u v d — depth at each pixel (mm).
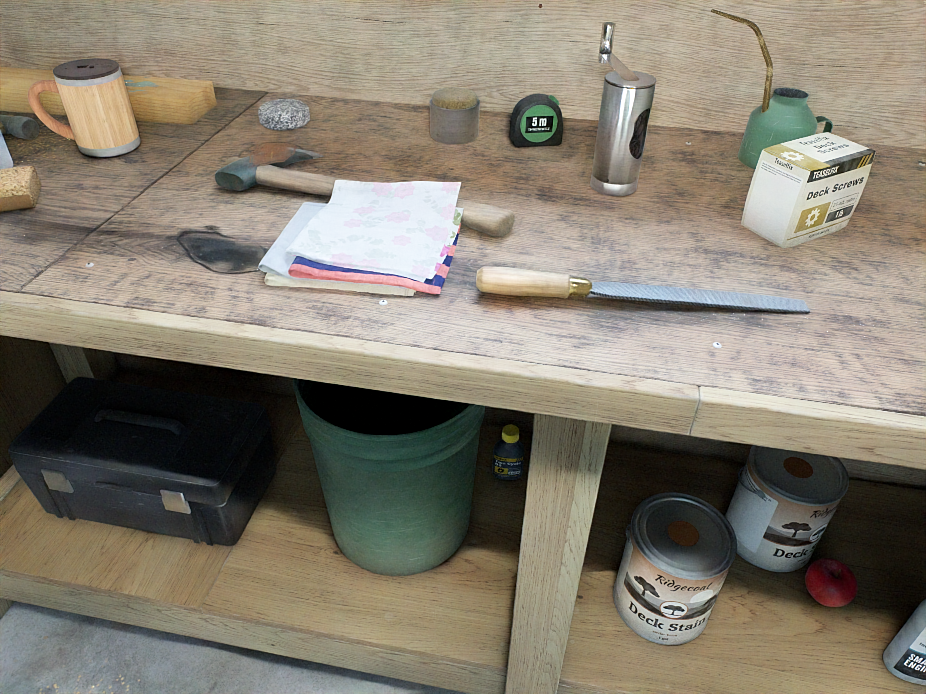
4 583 1256
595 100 1083
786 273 749
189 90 1053
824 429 584
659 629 1116
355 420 1311
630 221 834
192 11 1118
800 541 1194
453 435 1036
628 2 992
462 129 994
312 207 836
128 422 1242
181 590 1198
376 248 738
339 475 1073
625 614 1157
